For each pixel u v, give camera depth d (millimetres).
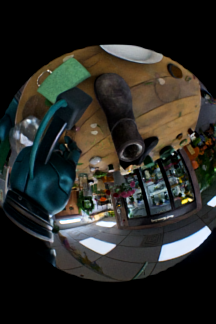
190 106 161
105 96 129
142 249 781
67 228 2299
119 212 2239
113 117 173
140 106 218
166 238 816
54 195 53
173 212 1318
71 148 127
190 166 1358
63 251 556
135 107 222
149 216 1669
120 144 198
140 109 231
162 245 629
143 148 203
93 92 151
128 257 603
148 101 196
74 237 1576
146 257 449
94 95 161
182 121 275
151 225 1531
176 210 1285
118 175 785
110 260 553
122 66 74
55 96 81
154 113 248
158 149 552
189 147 1483
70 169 71
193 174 1248
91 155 459
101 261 507
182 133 381
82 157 457
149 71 78
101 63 60
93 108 204
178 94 130
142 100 194
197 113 180
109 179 897
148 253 562
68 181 68
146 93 165
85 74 61
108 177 892
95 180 1020
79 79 69
